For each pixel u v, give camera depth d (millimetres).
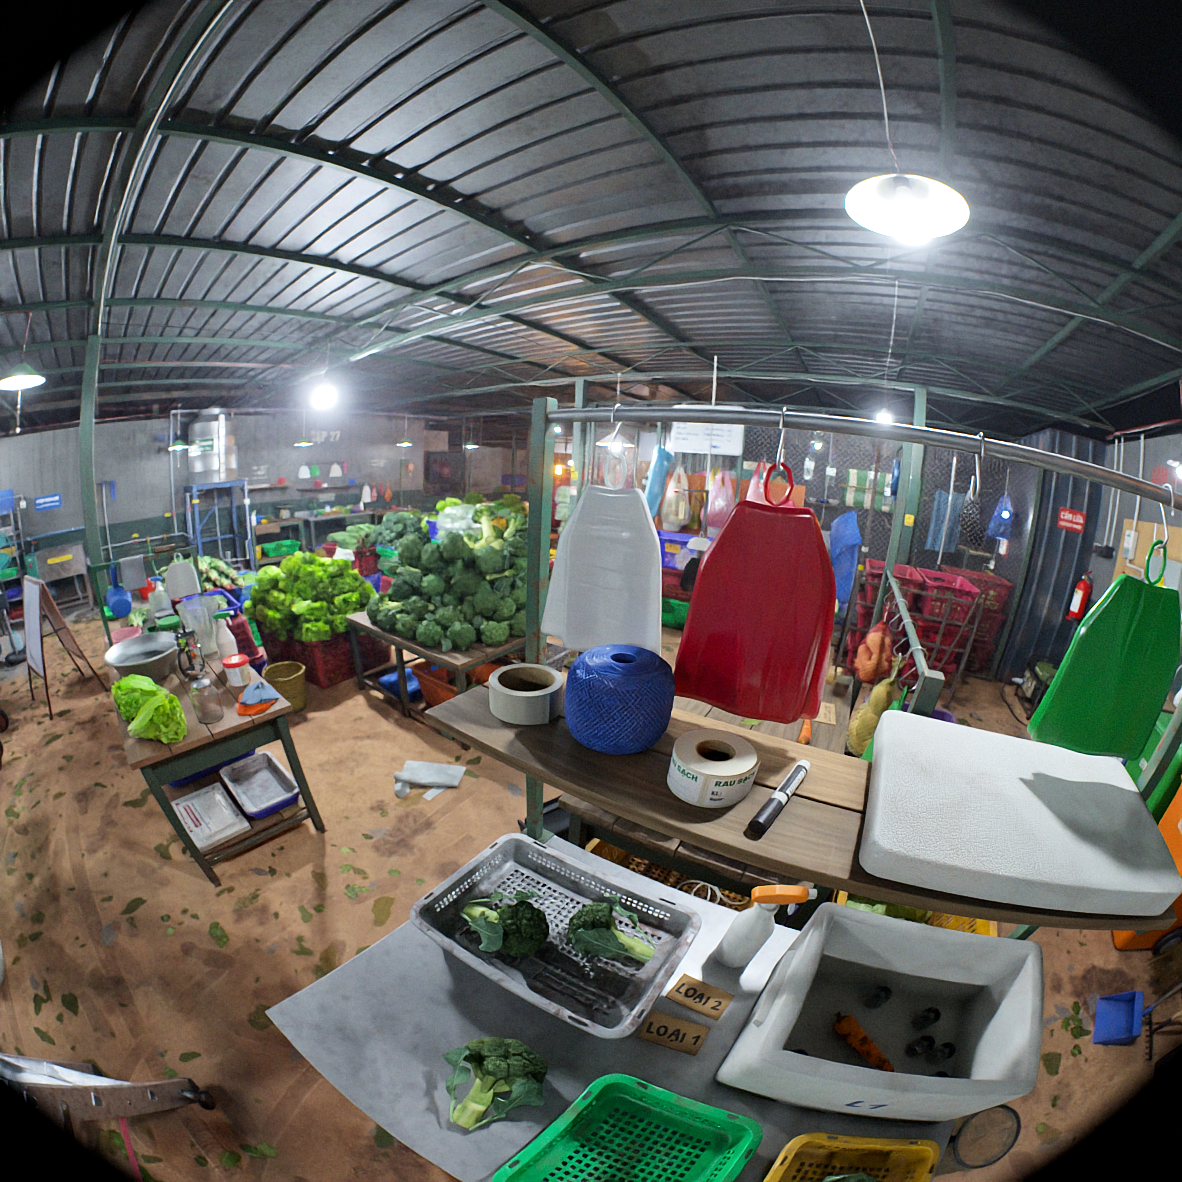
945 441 352
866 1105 186
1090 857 191
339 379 6058
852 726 969
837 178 1099
